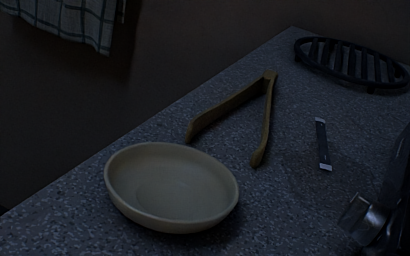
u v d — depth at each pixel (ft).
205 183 1.395
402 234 1.077
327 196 1.544
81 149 4.226
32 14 3.587
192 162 1.434
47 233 1.158
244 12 3.236
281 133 1.839
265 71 2.129
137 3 3.530
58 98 4.134
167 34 3.518
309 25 3.096
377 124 2.095
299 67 2.490
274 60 2.500
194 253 1.205
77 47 3.875
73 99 4.072
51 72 4.068
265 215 1.394
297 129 1.895
